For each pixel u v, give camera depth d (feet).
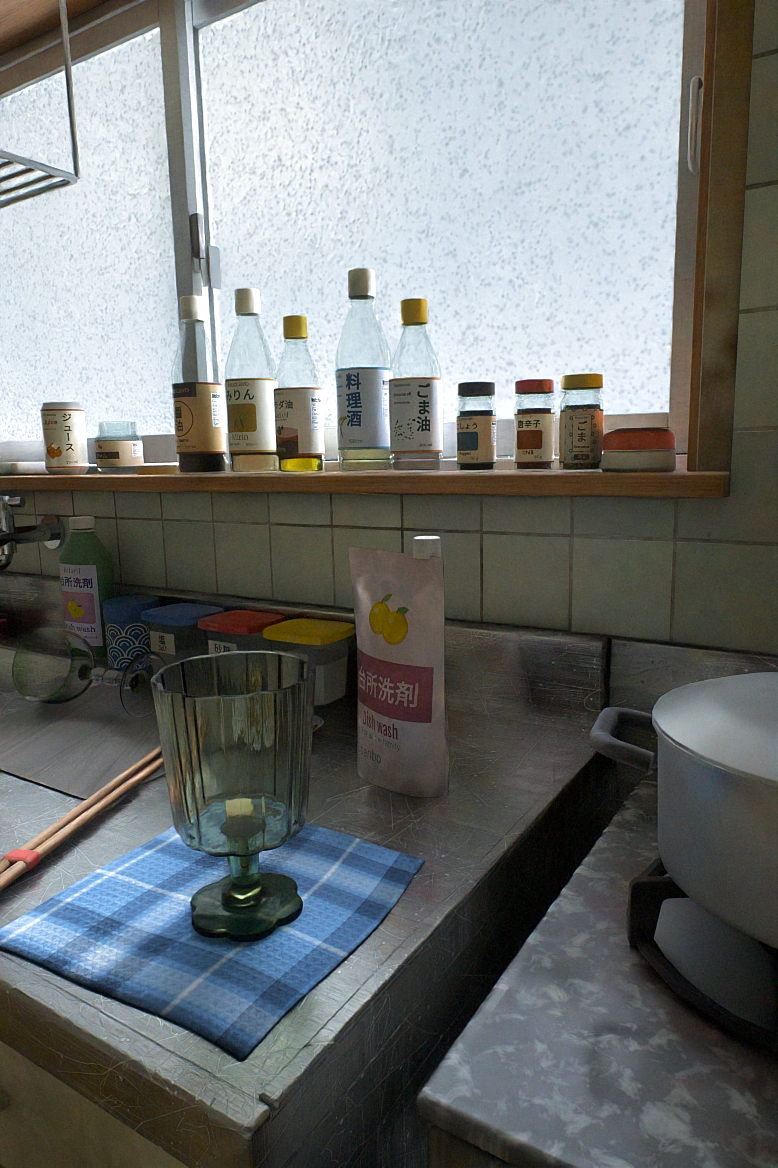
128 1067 1.168
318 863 1.740
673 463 2.368
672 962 1.335
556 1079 1.109
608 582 2.485
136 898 1.619
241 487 3.138
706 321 2.232
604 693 2.489
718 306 2.209
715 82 2.128
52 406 3.964
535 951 1.393
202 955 1.428
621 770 2.533
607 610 2.501
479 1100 1.076
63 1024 1.255
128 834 1.902
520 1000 1.269
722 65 2.112
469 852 1.779
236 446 3.273
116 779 2.150
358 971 1.379
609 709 1.538
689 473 2.211
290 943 1.456
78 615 3.567
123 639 3.342
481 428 2.640
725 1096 1.073
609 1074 1.115
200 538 3.452
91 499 3.820
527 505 2.593
